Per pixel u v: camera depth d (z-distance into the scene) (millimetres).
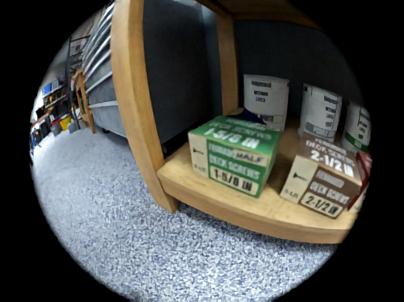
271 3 199
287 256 213
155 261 252
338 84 328
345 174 101
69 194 431
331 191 123
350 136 238
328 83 372
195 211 416
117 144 894
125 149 817
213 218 387
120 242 290
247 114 444
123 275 181
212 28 555
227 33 493
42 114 1527
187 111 653
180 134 933
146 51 362
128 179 565
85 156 778
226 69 615
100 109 760
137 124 248
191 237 331
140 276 195
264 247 266
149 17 291
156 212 414
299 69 446
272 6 221
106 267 184
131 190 505
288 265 183
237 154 200
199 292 166
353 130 218
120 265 212
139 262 240
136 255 260
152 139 278
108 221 355
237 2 261
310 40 306
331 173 120
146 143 266
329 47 247
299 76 466
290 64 461
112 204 430
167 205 384
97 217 359
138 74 205
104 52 438
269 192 223
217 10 344
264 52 504
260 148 186
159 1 267
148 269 224
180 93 578
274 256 230
